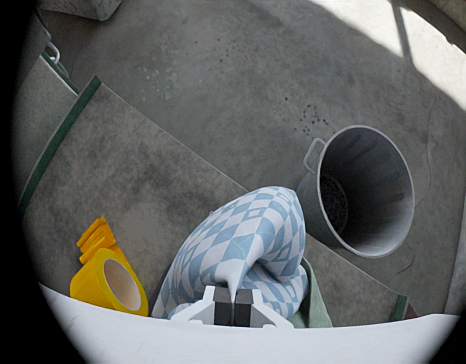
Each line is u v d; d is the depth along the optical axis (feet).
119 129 1.144
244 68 4.115
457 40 5.068
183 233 1.029
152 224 1.026
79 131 1.117
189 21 4.321
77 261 0.935
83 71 3.797
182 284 0.623
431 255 3.414
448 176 3.880
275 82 4.090
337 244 2.355
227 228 0.635
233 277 0.392
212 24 4.348
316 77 4.210
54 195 1.007
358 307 1.000
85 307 0.218
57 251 0.932
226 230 0.624
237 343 0.215
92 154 1.090
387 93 4.275
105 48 3.978
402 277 3.277
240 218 0.662
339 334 0.237
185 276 0.595
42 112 1.138
